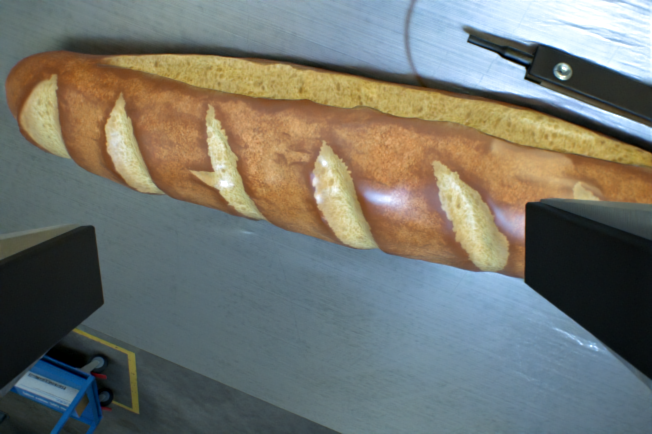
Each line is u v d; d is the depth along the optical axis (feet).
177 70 0.797
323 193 0.709
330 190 0.709
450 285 0.994
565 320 0.961
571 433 1.188
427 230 0.693
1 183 1.236
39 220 1.291
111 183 1.109
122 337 1.577
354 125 0.676
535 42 0.660
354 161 0.679
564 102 0.699
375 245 0.767
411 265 0.991
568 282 0.191
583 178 0.636
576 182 0.636
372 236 0.731
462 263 0.733
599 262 0.168
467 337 1.079
